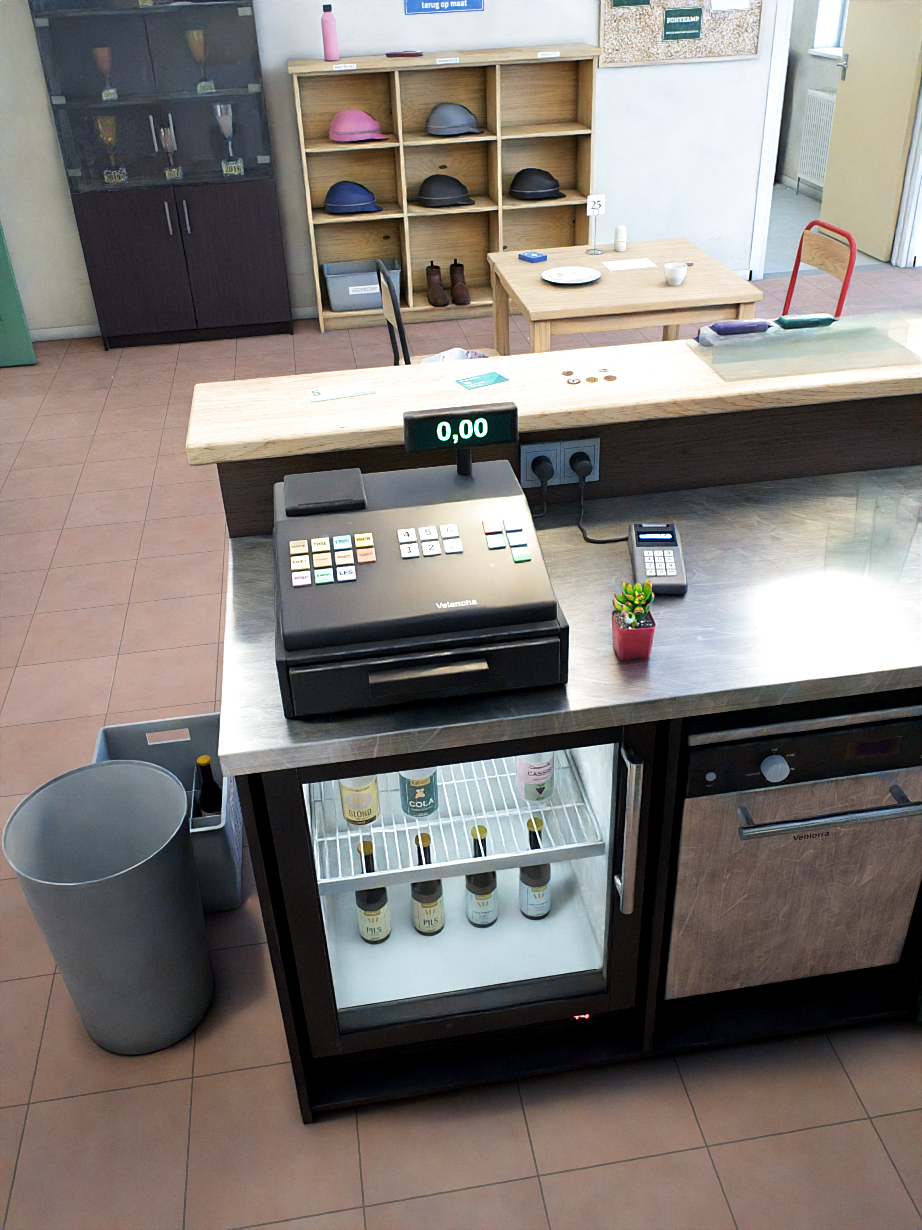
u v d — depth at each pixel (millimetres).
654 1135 1897
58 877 2070
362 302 5811
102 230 5387
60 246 5678
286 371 5338
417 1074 1964
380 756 1467
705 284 3700
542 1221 1779
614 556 1828
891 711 1658
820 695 1531
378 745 1456
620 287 3710
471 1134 1913
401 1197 1822
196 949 2048
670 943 1868
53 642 3329
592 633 1632
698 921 1847
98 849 2126
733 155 5963
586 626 1649
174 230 5439
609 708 1484
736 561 1798
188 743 2604
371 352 5530
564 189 5914
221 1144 1915
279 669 1428
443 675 1428
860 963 1979
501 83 5584
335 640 1439
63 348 5788
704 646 1591
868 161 6571
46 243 5659
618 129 5798
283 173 5657
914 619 1629
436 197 5601
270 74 5404
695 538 1870
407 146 5675
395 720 1470
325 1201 1822
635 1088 1976
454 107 5424
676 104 5776
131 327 5659
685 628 1633
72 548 3847
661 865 1725
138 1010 1997
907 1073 1979
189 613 3441
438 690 1472
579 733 1572
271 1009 2153
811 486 2023
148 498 4171
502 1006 1880
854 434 2027
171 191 5341
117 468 4424
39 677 3171
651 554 1752
